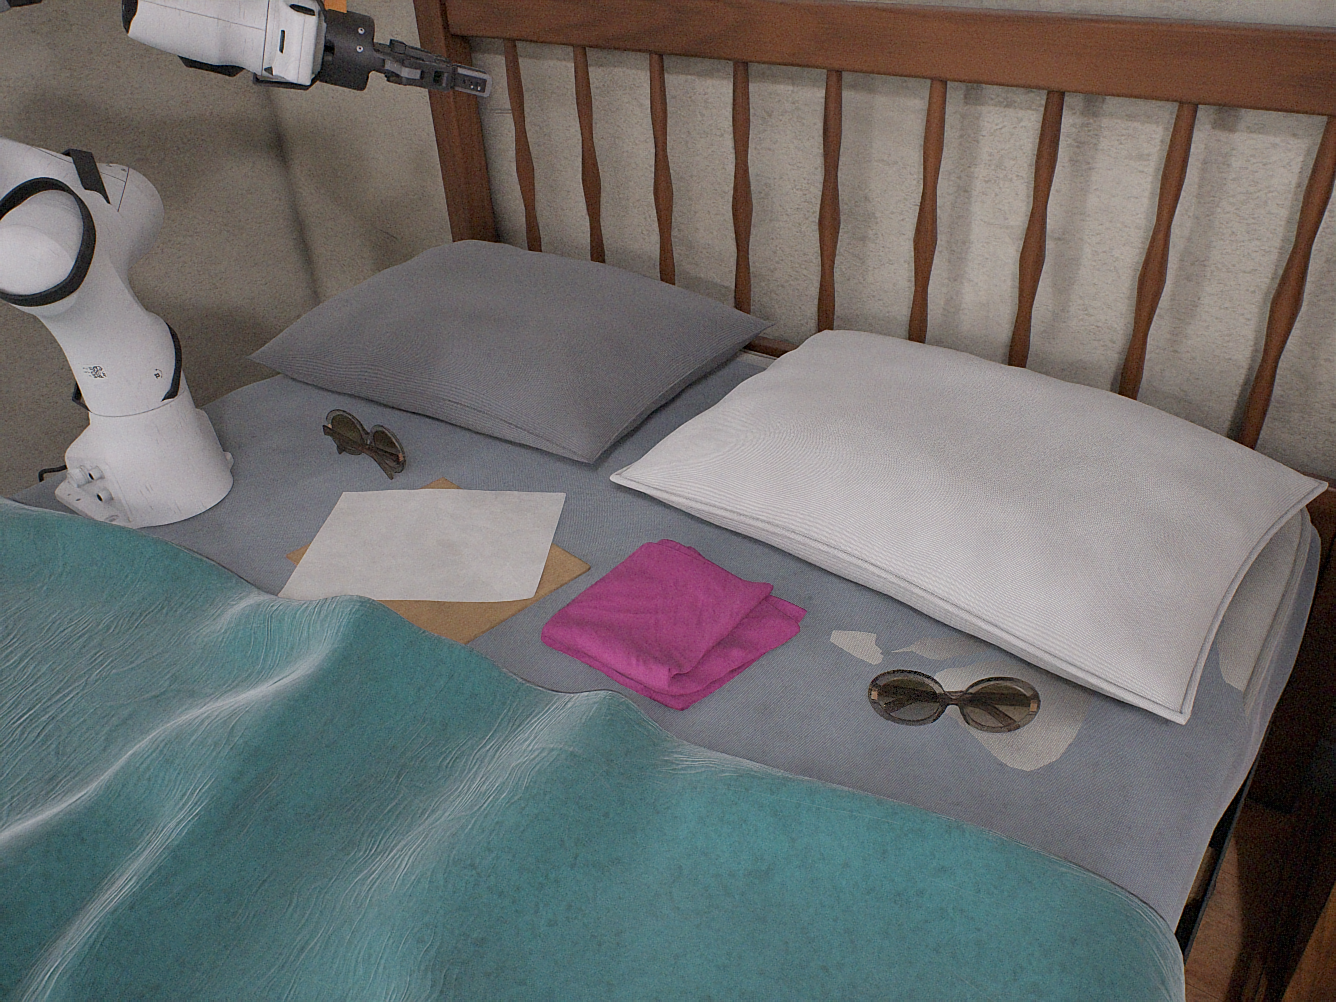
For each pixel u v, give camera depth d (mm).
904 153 1437
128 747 954
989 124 1351
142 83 1989
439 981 724
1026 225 1383
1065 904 751
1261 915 1345
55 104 1879
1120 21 1151
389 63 1095
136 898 774
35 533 1195
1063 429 1091
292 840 859
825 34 1353
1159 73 1149
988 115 1346
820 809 811
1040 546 962
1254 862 1410
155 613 1121
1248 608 1060
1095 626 917
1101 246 1339
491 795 851
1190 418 1374
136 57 1967
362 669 959
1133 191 1286
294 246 2353
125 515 1277
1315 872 1249
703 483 1148
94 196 1123
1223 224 1244
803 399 1168
